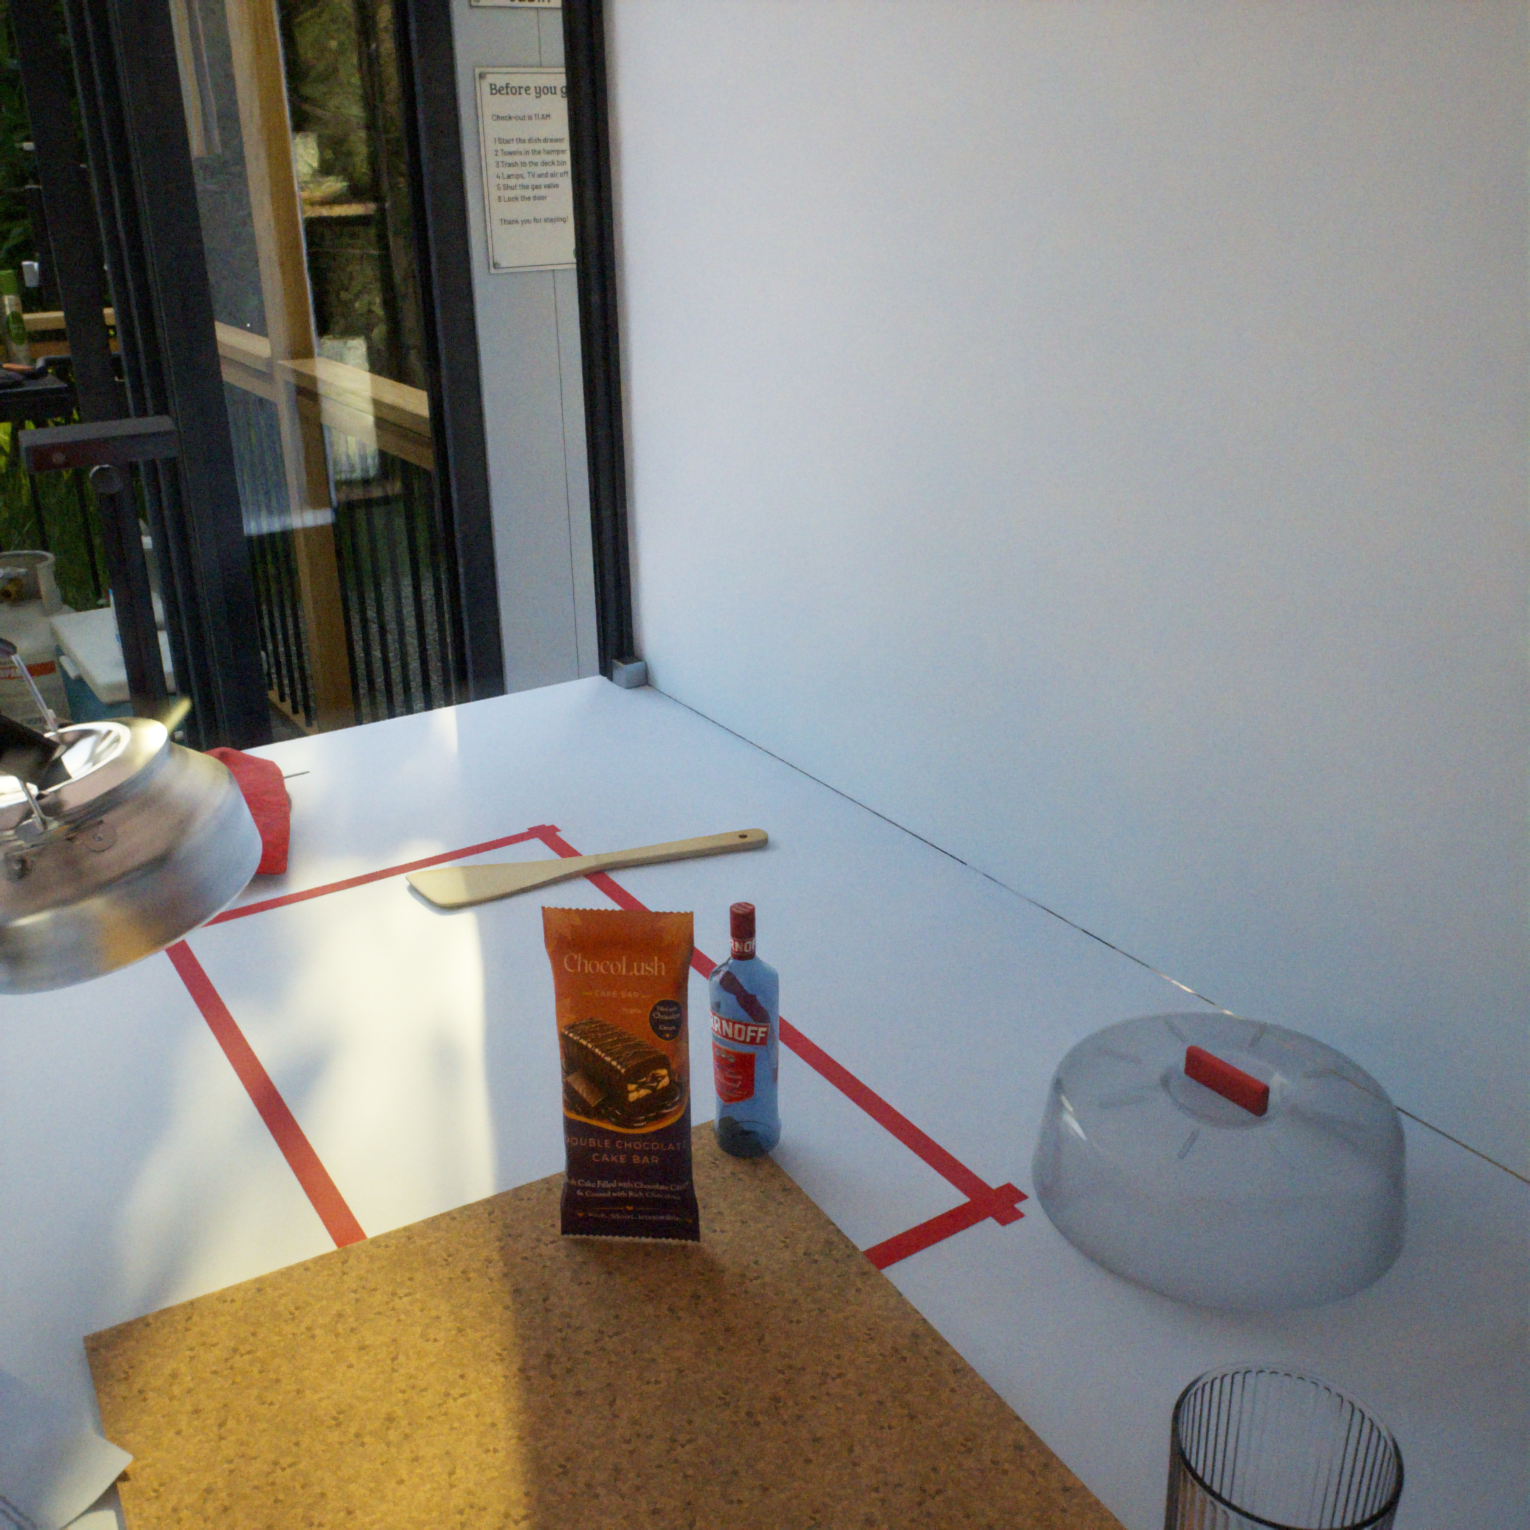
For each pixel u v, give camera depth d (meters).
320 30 5.427
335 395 2.703
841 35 1.190
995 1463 0.705
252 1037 1.055
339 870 1.290
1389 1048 0.955
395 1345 0.779
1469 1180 0.894
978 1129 0.946
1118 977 1.110
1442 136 0.801
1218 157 0.921
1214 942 1.062
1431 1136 0.933
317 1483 0.701
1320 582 0.924
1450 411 0.830
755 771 1.473
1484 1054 0.898
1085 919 1.171
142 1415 0.740
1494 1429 0.725
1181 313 0.969
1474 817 0.871
